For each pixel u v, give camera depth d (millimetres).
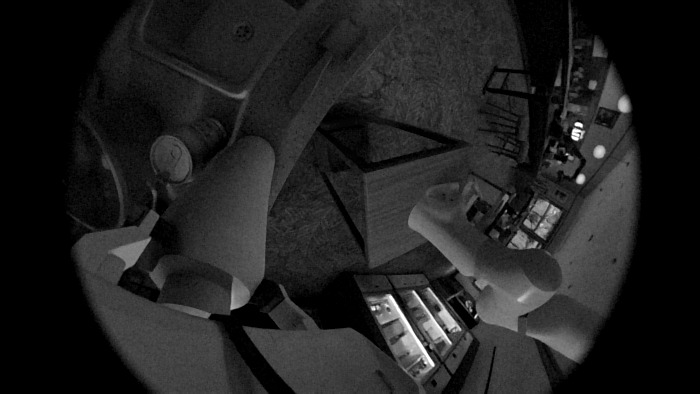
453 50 1126
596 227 1159
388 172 341
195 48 180
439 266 3994
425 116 1398
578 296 764
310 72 189
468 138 1808
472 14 938
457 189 483
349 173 1397
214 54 208
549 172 3557
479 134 1875
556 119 984
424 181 402
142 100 110
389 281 2617
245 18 194
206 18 155
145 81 101
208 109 176
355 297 1758
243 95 189
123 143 74
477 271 250
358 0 166
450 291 4247
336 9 168
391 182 358
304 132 257
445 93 1348
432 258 3313
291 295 2017
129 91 91
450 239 332
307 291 2092
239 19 190
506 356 867
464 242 303
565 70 949
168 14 82
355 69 233
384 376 55
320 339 58
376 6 179
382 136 1340
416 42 999
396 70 1086
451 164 417
